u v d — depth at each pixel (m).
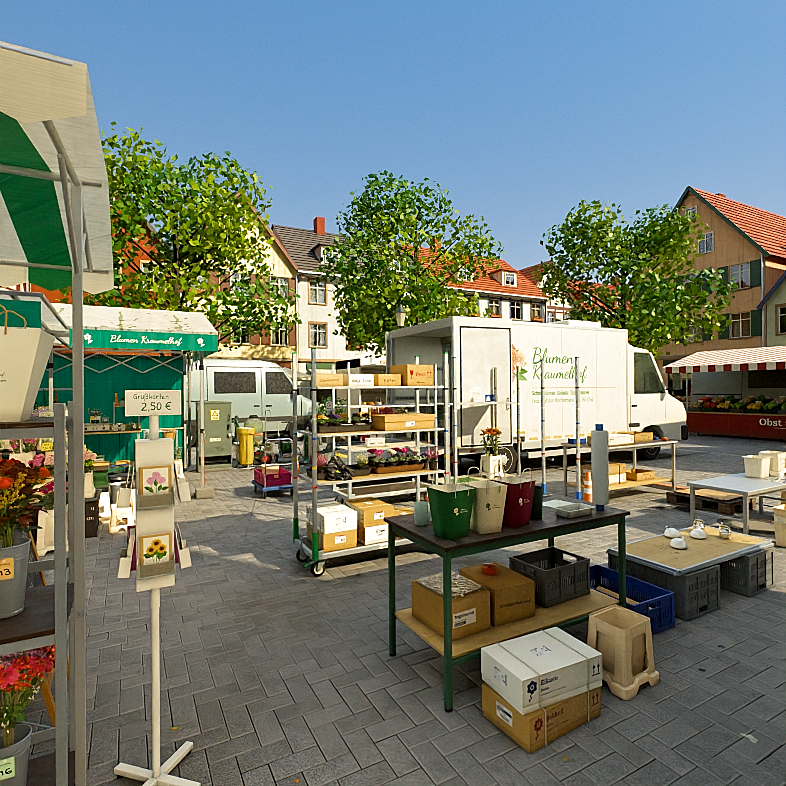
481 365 7.973
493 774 1.973
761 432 14.093
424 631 2.637
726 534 3.875
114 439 9.027
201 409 7.344
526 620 2.751
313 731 2.231
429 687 2.561
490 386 8.029
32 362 1.599
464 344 7.866
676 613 3.307
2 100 0.784
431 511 2.541
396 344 9.833
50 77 0.813
